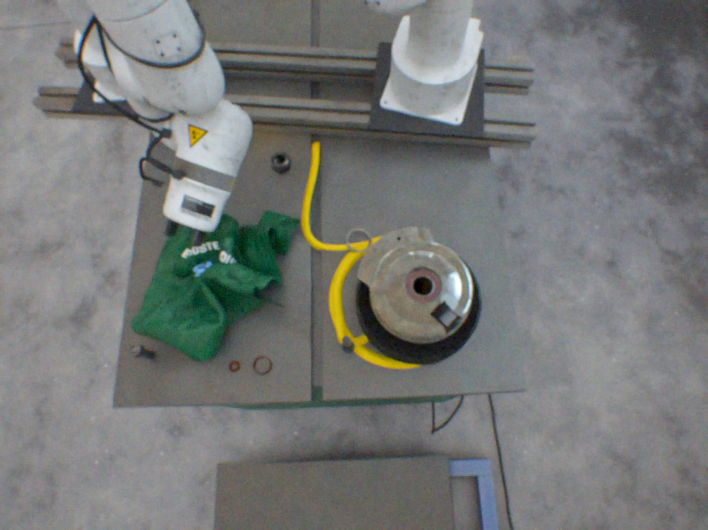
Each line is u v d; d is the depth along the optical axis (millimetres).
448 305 553
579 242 1467
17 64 1795
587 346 1354
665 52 1724
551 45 1747
